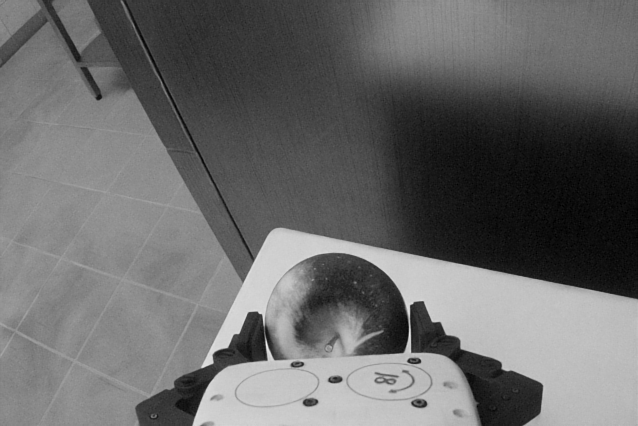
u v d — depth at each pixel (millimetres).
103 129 2150
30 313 1619
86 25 2856
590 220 537
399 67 479
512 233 606
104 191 1904
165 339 1464
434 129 525
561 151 481
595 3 353
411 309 268
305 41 495
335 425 157
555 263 618
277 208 757
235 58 547
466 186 573
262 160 677
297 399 175
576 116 442
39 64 2698
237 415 170
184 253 1643
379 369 194
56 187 1984
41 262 1750
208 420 170
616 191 490
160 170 1907
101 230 1782
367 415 161
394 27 446
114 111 2214
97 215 1833
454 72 460
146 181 1886
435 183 589
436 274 447
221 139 674
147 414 201
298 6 464
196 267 1600
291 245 496
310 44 496
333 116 565
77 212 1866
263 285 475
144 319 1520
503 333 402
